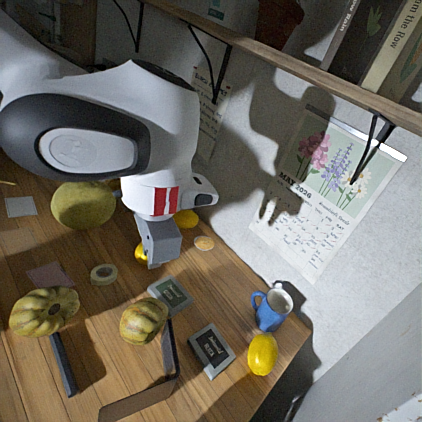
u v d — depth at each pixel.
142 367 0.475
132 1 0.962
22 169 0.769
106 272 0.602
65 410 0.387
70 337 0.467
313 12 0.557
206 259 0.778
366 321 0.614
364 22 0.378
